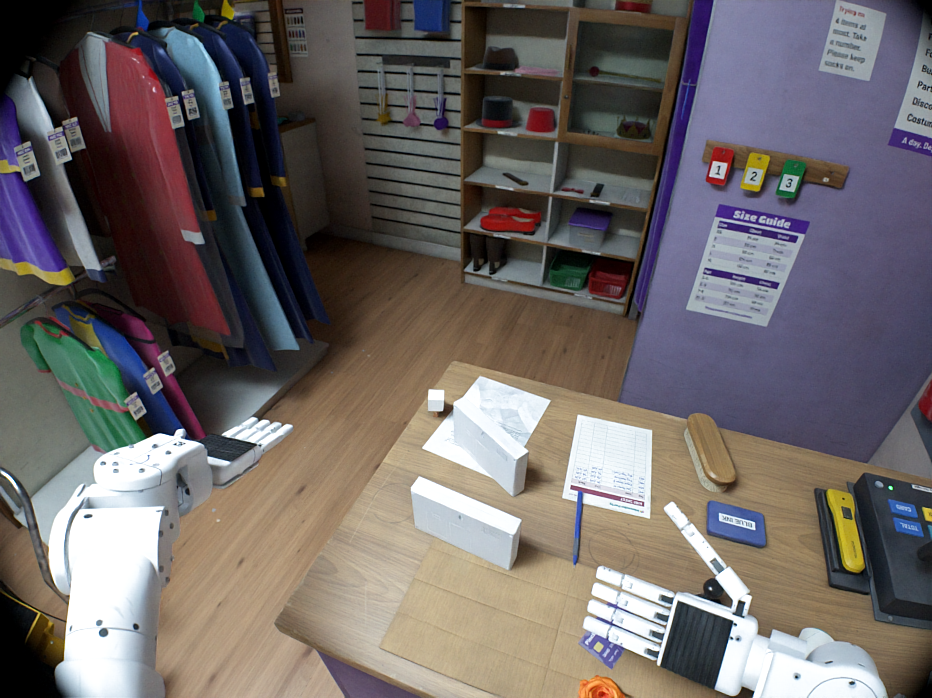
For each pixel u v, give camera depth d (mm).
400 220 3458
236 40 1556
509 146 2902
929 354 1552
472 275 3175
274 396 2184
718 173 1461
